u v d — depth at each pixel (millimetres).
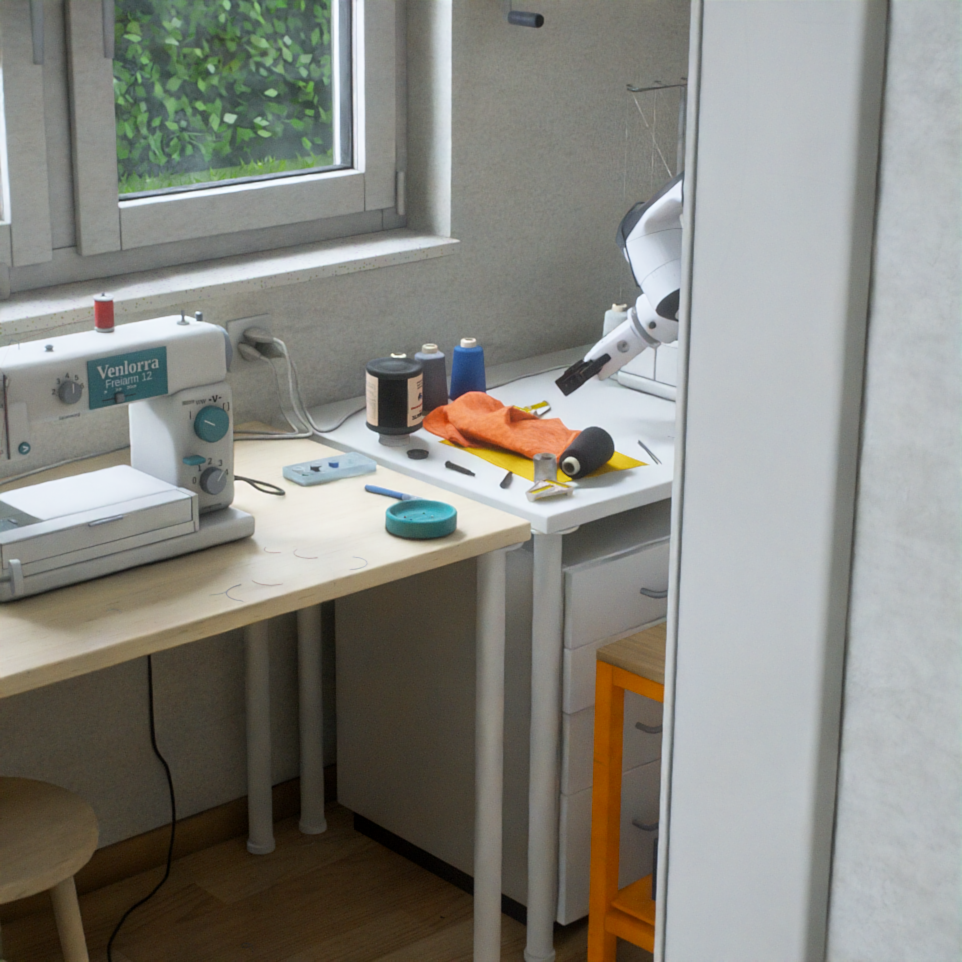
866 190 514
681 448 569
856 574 548
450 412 3402
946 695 534
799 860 567
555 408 3570
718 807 586
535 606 3147
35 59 3147
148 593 2758
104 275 3399
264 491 3093
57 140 3285
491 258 3798
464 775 3439
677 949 610
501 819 3180
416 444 3373
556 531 3077
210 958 3331
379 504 3099
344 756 3679
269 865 3614
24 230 3259
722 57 530
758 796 573
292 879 3569
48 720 3398
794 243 525
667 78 3987
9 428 2701
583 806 3294
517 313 3874
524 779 3328
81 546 2764
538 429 3345
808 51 510
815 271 522
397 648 3503
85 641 2606
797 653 552
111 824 3533
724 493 560
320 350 3588
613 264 4010
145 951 3349
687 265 554
